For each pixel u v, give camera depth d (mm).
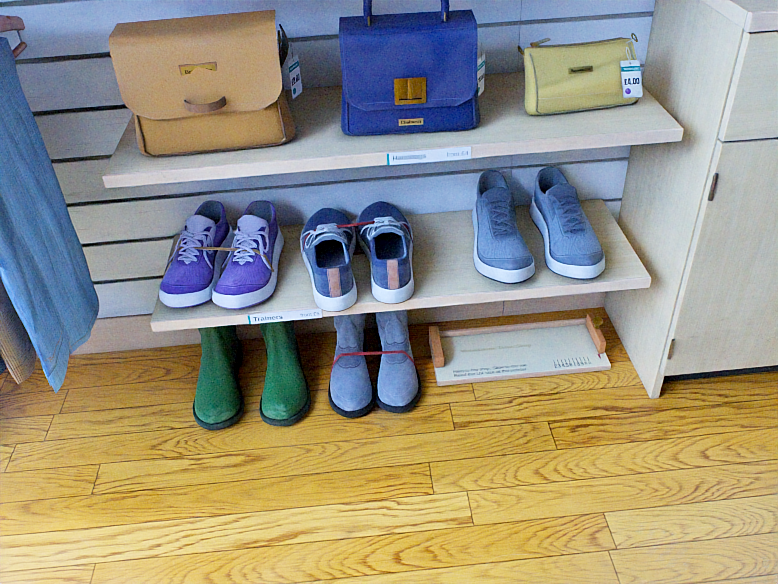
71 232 1275
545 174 1494
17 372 1156
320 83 1366
